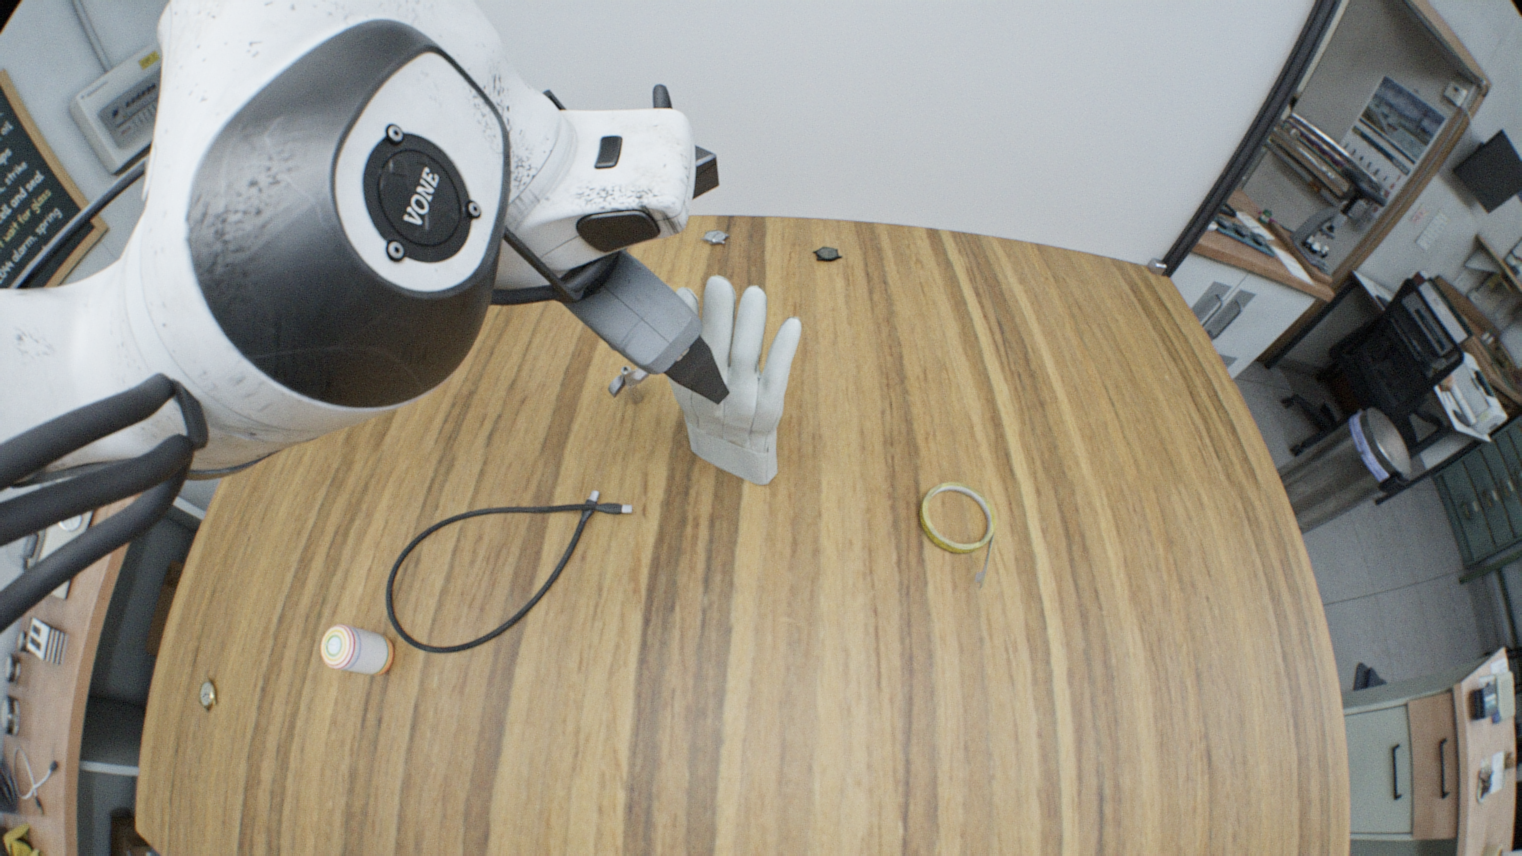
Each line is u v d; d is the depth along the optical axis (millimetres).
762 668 439
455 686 414
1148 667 423
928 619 463
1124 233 761
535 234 162
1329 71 896
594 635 451
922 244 795
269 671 392
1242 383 1715
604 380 621
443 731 388
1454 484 1242
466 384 620
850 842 352
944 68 555
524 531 508
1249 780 335
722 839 354
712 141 697
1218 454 571
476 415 591
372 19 67
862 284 729
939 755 392
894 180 744
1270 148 1377
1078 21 443
